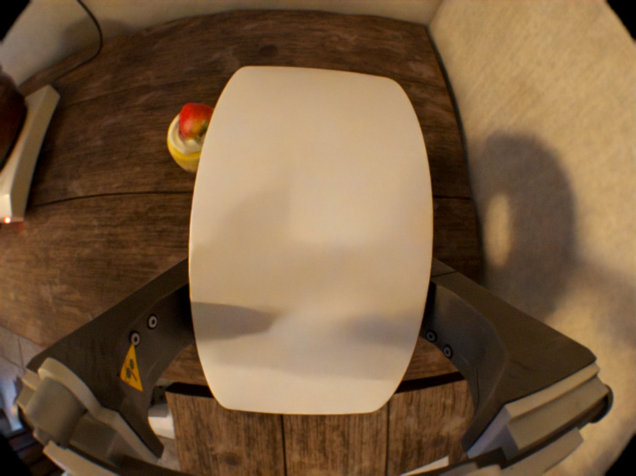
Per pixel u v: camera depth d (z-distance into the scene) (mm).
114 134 322
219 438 267
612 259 139
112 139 320
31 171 277
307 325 92
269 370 98
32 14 164
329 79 116
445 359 307
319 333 93
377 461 276
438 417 293
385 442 282
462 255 334
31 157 271
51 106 293
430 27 420
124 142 321
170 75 346
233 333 91
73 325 269
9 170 233
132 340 68
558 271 210
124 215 304
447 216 341
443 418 293
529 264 256
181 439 260
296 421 280
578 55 135
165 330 86
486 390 64
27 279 268
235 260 87
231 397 109
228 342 92
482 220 351
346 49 379
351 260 90
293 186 90
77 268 284
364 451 278
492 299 83
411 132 101
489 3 237
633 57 64
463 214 344
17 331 248
